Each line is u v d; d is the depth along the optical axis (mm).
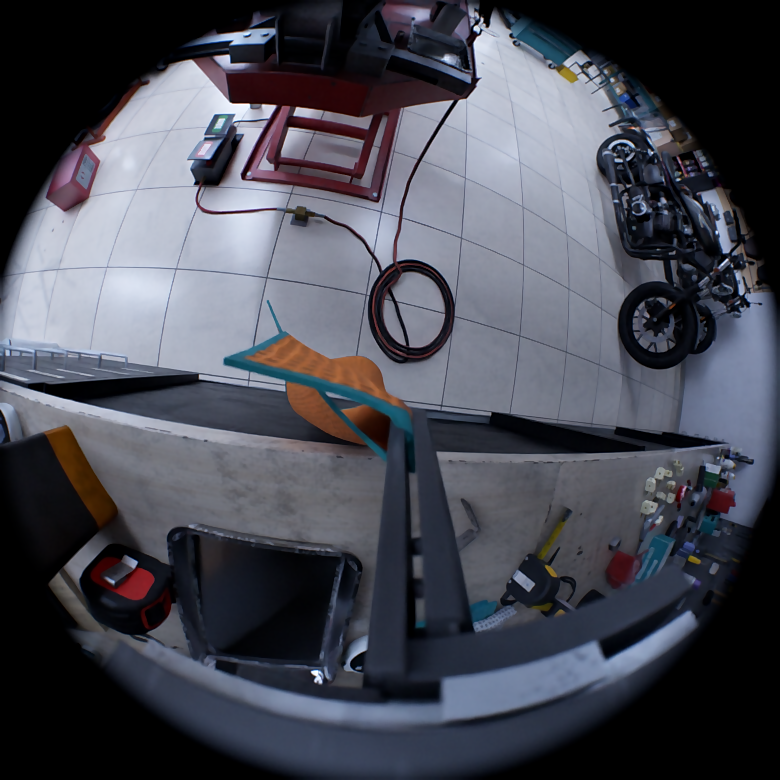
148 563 177
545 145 1385
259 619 225
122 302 809
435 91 366
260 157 906
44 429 144
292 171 969
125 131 616
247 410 481
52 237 580
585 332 1524
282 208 939
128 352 841
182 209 846
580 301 1497
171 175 795
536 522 323
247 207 936
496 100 1245
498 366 1324
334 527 244
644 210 1213
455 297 1232
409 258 1154
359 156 945
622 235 1430
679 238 1062
